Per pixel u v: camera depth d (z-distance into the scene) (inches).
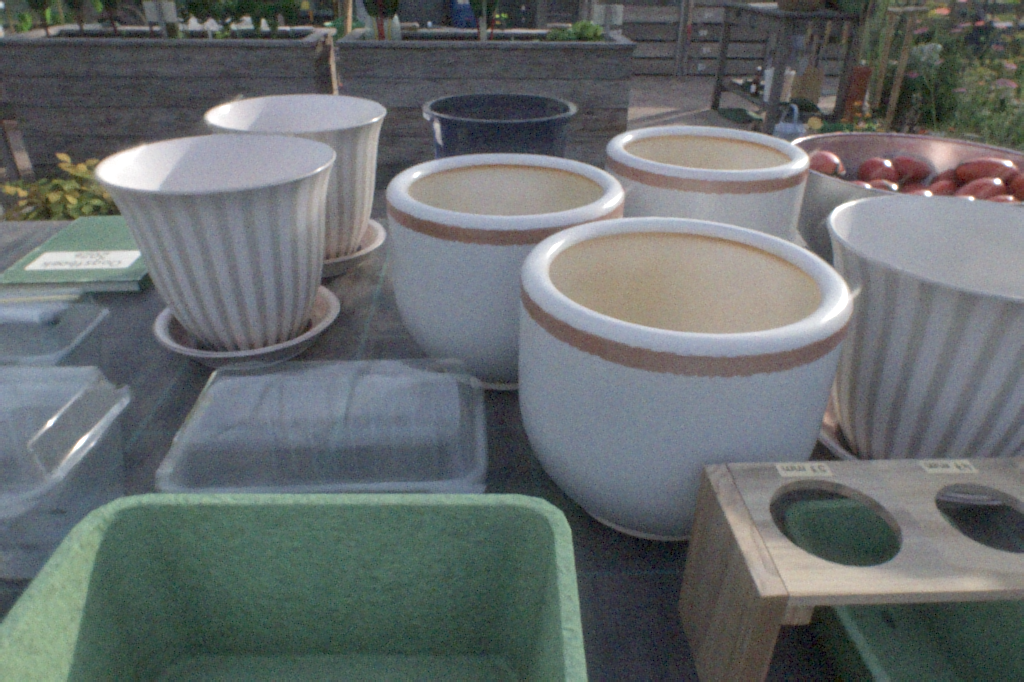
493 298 20.58
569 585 9.23
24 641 8.64
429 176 24.76
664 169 24.62
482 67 135.68
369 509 10.56
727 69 286.00
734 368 13.69
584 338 14.44
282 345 24.03
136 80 134.02
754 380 13.90
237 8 134.54
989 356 15.80
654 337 13.76
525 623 11.03
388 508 10.56
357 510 10.56
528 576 10.81
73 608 9.53
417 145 142.29
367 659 11.52
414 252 21.04
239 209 21.22
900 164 35.67
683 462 14.82
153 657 11.07
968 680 14.29
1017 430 16.93
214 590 11.06
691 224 19.53
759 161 29.40
